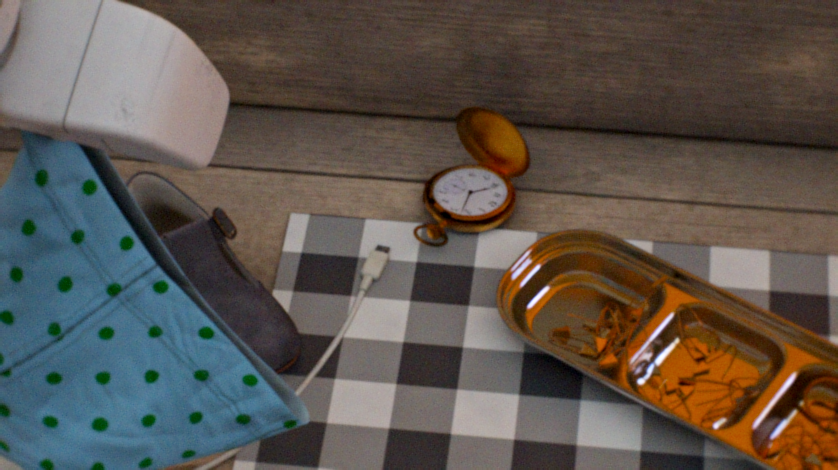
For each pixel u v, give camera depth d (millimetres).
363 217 1257
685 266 1222
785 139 1288
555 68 1269
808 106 1266
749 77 1255
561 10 1236
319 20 1264
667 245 1234
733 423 1135
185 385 1010
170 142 810
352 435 1138
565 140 1302
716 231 1245
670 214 1255
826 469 1109
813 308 1198
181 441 1026
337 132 1310
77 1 804
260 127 1314
